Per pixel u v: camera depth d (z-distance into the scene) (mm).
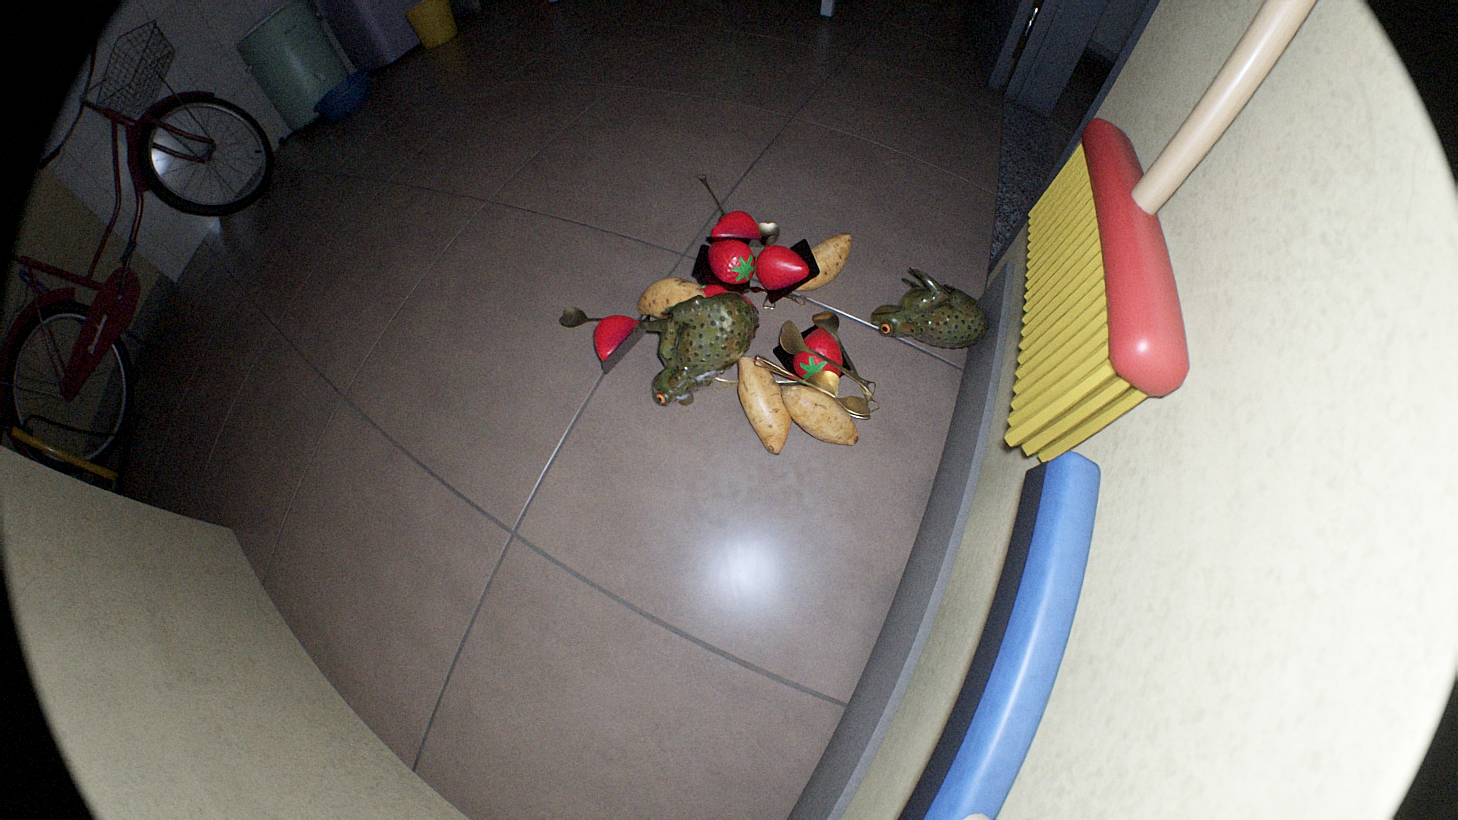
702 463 497
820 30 945
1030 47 685
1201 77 120
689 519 475
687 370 455
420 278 605
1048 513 187
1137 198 169
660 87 792
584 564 456
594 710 400
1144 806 73
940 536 397
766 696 410
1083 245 221
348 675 384
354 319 581
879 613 439
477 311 574
